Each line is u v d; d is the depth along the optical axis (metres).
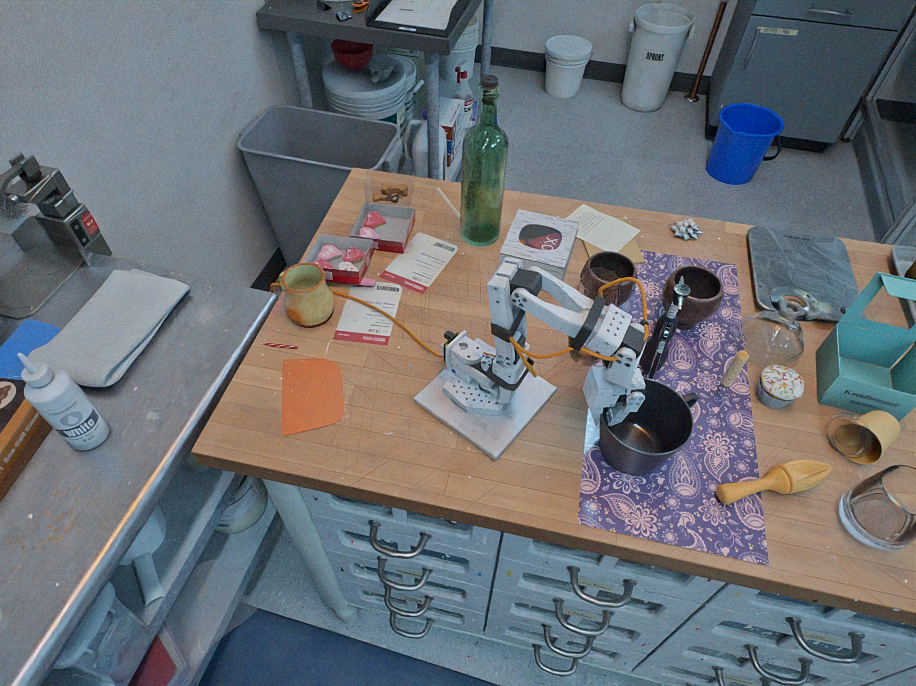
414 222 1.160
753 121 2.766
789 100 2.755
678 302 0.810
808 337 0.986
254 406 0.888
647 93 3.101
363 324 0.993
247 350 0.990
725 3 2.905
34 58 1.197
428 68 1.867
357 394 0.904
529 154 2.928
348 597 1.319
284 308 1.014
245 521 1.415
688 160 2.909
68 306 1.032
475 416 0.869
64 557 0.760
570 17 3.207
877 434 0.804
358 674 1.468
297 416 0.875
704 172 2.848
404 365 0.940
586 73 3.398
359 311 1.012
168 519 1.159
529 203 1.204
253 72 1.920
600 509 0.790
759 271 1.059
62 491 0.816
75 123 1.320
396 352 0.956
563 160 2.899
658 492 0.806
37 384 0.752
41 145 1.252
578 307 0.693
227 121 1.843
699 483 0.816
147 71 1.488
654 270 1.081
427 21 1.789
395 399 0.899
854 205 2.697
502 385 0.811
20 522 0.788
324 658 1.490
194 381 0.934
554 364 0.945
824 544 0.766
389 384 0.916
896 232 2.295
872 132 2.690
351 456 0.837
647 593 0.922
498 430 0.854
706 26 3.064
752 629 0.960
